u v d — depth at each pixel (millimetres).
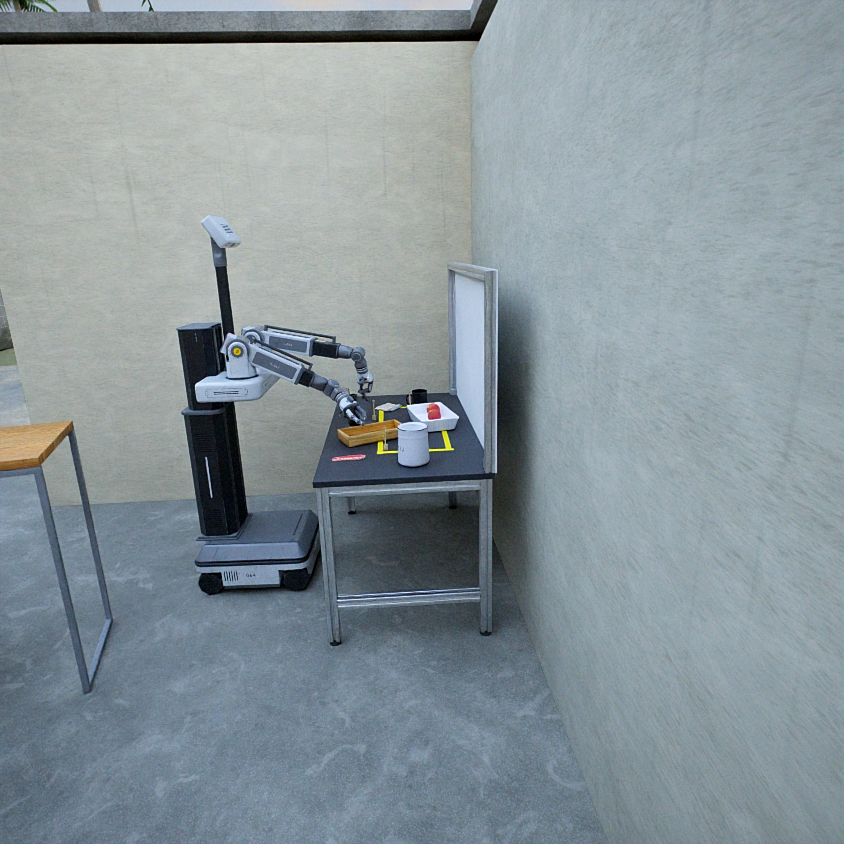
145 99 3466
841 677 768
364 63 3489
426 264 3829
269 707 2241
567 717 2066
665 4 1148
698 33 1036
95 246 3668
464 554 3307
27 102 3431
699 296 1070
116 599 2974
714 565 1061
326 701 2262
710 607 1081
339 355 2978
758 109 882
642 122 1269
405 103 3561
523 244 2395
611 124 1438
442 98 3567
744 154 920
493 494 3399
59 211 3601
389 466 2490
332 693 2301
